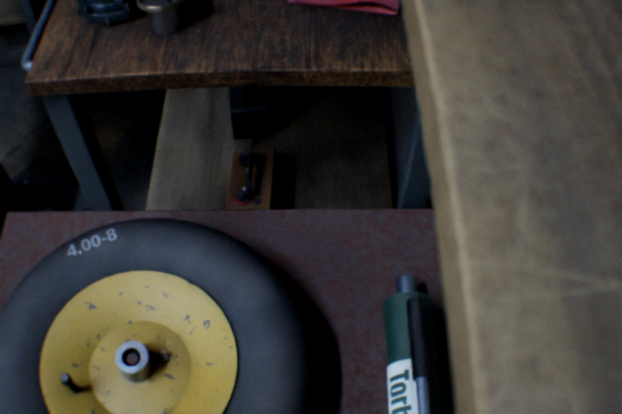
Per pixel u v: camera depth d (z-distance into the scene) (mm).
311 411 645
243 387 638
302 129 1521
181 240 720
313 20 811
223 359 659
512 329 131
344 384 718
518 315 132
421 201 1013
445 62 173
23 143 1732
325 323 759
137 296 703
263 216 839
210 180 1439
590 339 129
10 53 1949
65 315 679
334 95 1582
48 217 834
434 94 168
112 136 1741
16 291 689
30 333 657
